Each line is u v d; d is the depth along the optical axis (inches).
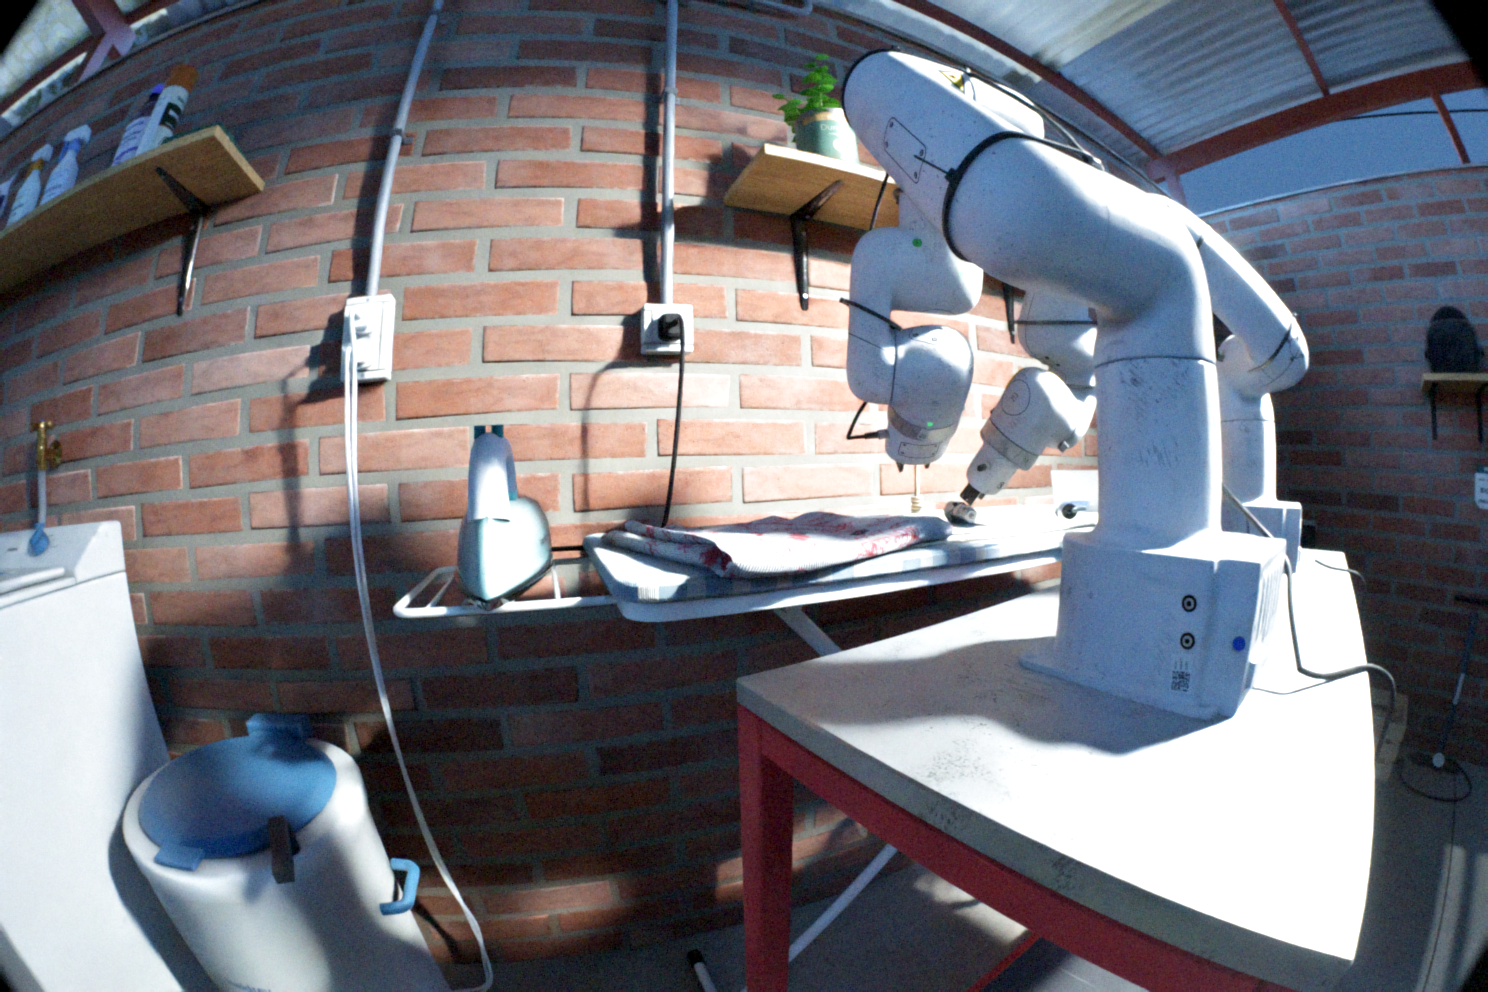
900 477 37.92
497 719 29.47
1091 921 4.29
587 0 26.93
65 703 10.45
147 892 11.60
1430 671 24.48
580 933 31.96
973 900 36.03
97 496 17.98
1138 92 48.65
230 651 22.98
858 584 17.81
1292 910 2.33
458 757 28.76
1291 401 48.71
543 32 26.36
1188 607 7.47
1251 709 6.65
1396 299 27.29
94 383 17.16
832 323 35.30
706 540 16.44
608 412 30.84
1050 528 22.21
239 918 9.96
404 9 22.16
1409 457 29.78
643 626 32.37
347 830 15.87
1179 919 3.26
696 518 33.07
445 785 28.42
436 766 28.26
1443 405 22.94
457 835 28.75
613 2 27.63
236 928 9.75
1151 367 8.61
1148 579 8.30
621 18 28.13
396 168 24.60
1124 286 8.39
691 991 29.06
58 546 13.25
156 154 12.18
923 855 6.94
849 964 31.09
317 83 21.06
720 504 33.57
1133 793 5.61
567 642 30.82
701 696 33.93
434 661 27.99
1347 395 39.07
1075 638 10.08
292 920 11.69
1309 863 2.76
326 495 25.18
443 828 28.41
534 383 29.14
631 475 31.45
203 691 21.99
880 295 17.66
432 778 28.17
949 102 8.58
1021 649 12.20
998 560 20.12
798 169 27.27
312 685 25.16
